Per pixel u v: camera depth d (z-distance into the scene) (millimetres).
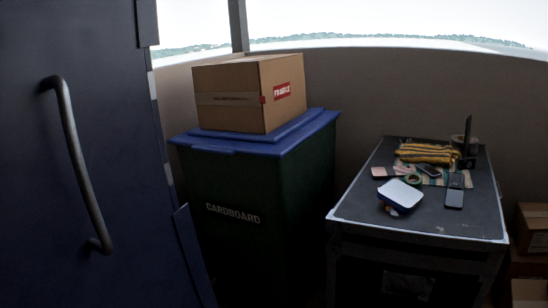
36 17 281
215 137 1100
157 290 536
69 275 352
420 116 1332
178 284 596
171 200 582
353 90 1458
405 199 786
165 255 563
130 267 475
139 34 465
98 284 404
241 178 1051
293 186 1043
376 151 1199
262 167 986
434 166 1001
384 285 771
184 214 612
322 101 1559
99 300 400
